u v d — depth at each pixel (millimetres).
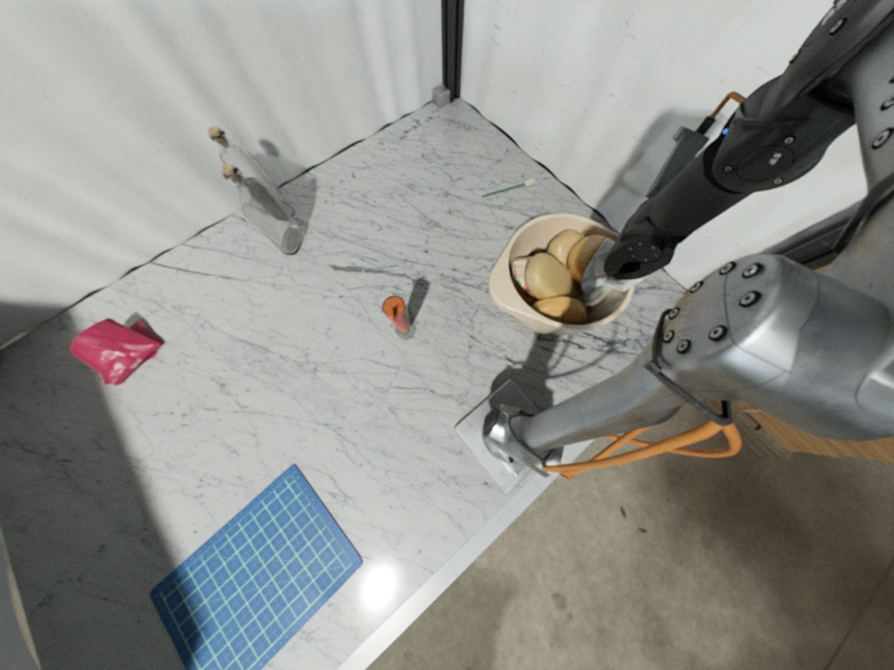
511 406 540
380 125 784
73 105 425
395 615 461
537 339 604
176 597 462
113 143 482
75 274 585
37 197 471
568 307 470
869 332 102
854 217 124
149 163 531
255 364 585
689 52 409
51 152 443
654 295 636
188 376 577
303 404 561
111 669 436
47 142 433
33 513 501
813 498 1135
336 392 568
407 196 719
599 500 1132
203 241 676
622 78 496
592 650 988
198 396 565
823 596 1035
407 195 720
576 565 1065
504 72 673
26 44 363
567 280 504
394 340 602
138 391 568
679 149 354
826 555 1075
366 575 475
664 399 173
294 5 500
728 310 123
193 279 645
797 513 1119
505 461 500
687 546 1084
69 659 439
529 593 1038
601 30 479
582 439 276
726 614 1019
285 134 650
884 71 135
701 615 1019
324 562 478
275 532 492
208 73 494
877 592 1039
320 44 566
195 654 440
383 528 496
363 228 689
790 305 106
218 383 573
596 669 972
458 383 575
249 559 479
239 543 486
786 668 972
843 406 109
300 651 444
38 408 557
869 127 129
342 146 762
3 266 510
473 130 790
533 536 1094
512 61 642
